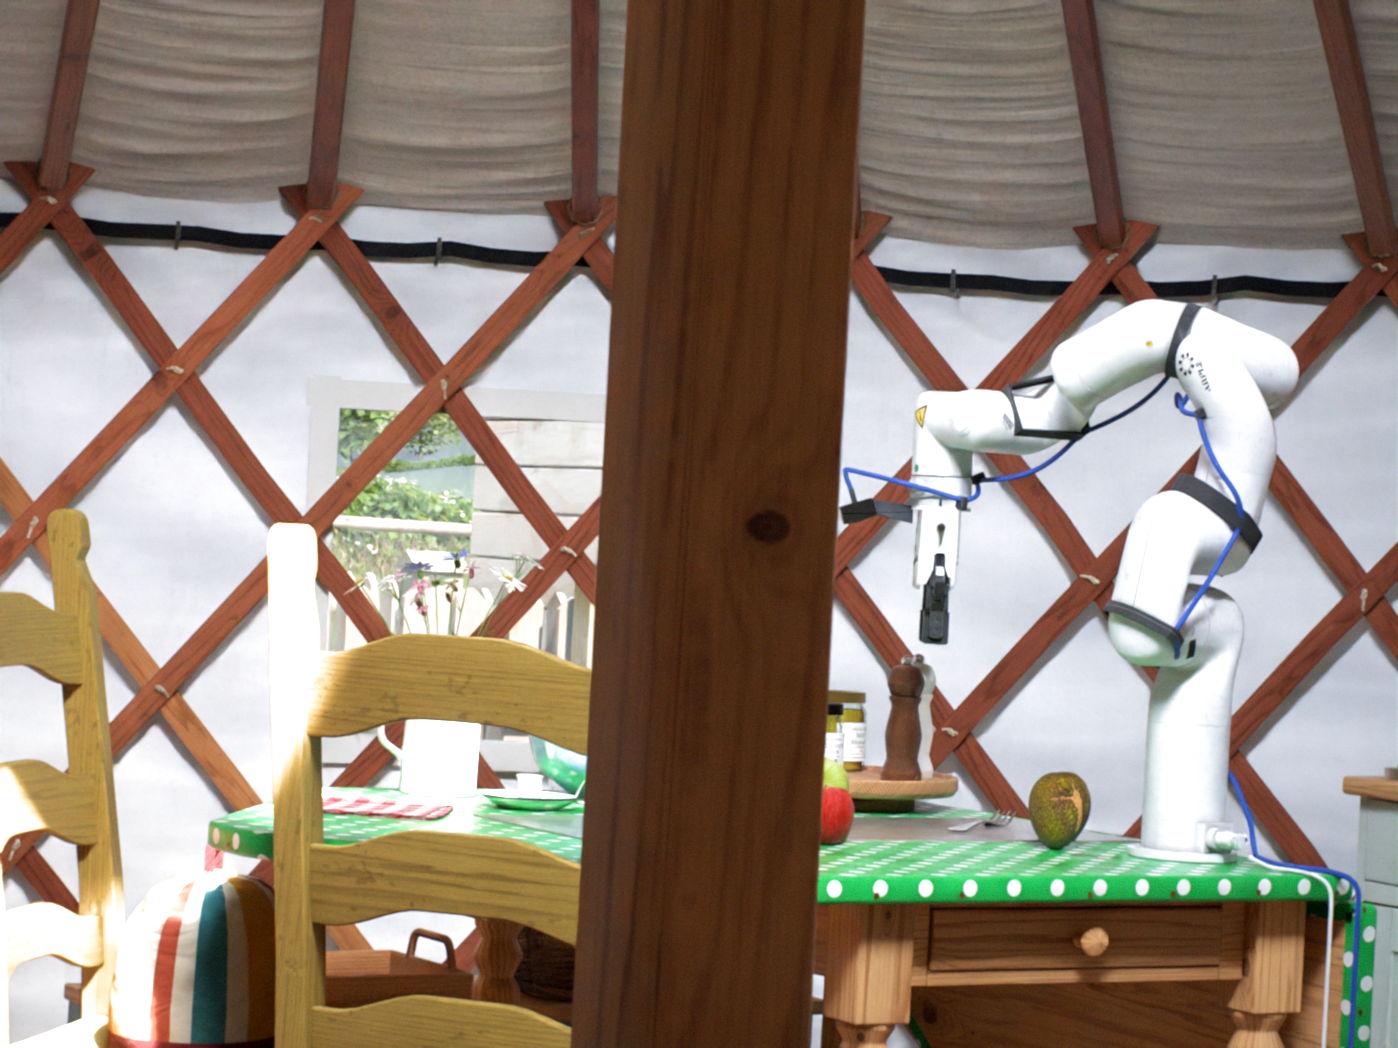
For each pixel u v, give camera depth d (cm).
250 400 557.0
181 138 538.3
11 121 533.8
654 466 102.7
